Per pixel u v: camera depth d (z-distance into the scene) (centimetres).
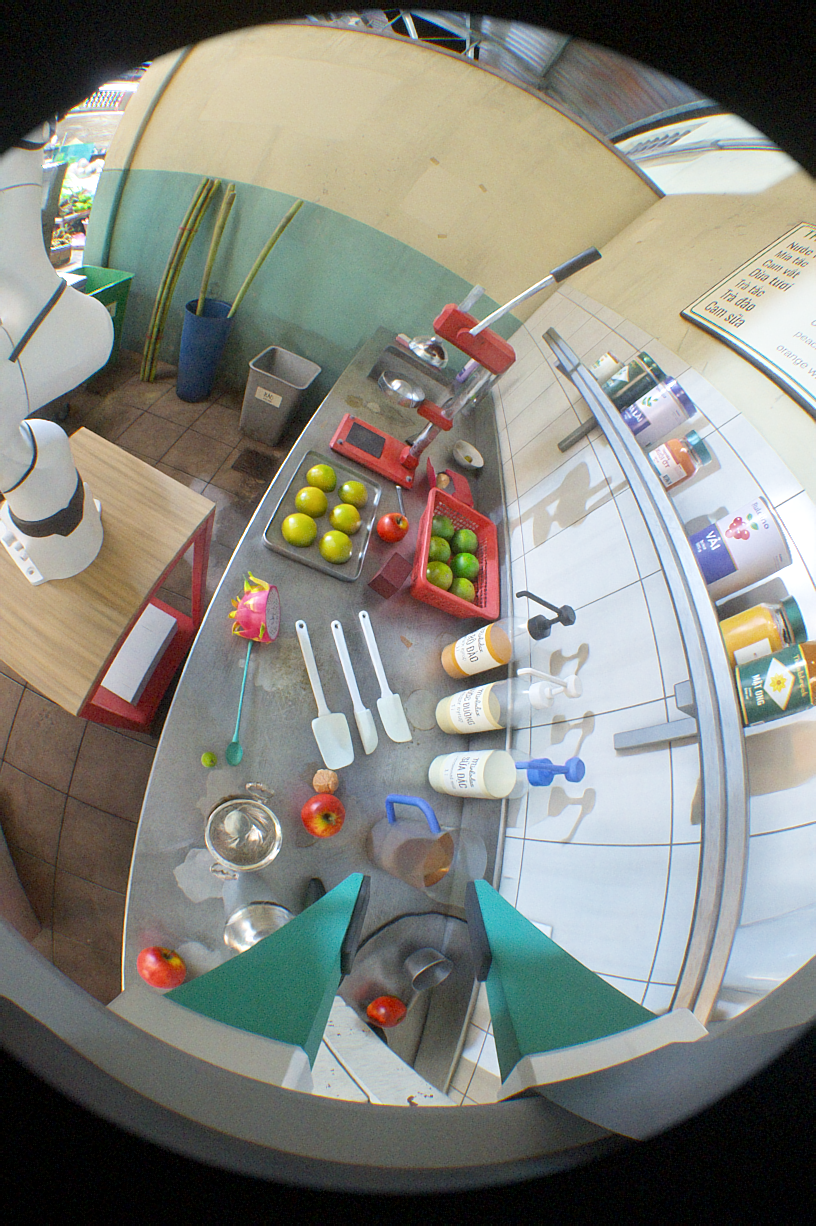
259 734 47.8
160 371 155.6
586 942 27.7
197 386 151.2
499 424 112.8
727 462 36.1
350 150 59.7
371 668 62.4
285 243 102.8
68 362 18.3
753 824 19.4
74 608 38.9
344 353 157.9
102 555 43.9
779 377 24.9
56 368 17.5
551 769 36.6
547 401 89.5
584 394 43.9
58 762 76.0
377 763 55.6
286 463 70.6
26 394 16.1
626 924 25.3
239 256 106.5
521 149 50.3
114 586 43.7
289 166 65.1
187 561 131.4
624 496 55.3
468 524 95.8
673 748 33.3
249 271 114.8
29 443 21.3
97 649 39.2
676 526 25.7
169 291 107.6
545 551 70.9
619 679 45.2
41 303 11.7
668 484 36.6
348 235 100.2
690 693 21.5
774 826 17.0
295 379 163.8
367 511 76.7
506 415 110.4
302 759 49.6
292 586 60.5
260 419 160.3
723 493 36.4
